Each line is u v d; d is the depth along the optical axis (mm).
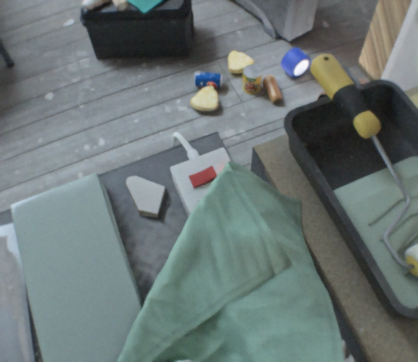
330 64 490
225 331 370
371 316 416
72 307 363
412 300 386
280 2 1727
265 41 1880
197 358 368
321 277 452
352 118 467
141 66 1820
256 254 389
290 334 352
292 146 498
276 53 1840
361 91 506
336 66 489
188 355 364
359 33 1904
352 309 421
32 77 1816
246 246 394
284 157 517
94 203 416
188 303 381
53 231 401
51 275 379
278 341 348
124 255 398
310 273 400
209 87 1697
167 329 361
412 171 481
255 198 425
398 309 370
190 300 382
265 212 418
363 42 1871
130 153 1586
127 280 377
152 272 417
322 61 493
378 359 394
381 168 500
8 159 1592
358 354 420
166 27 1695
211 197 411
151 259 424
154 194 454
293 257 398
